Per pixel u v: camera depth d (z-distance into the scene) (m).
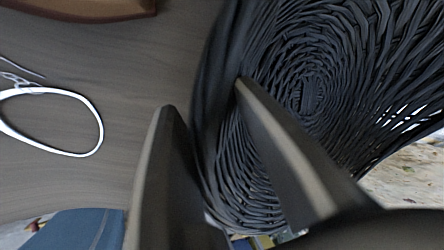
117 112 0.096
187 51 0.093
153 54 0.087
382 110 0.136
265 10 0.052
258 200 0.121
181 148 0.056
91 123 0.092
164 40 0.086
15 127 0.079
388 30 0.106
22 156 0.087
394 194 0.143
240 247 2.043
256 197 0.117
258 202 0.119
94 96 0.085
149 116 0.105
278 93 0.122
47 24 0.064
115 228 0.900
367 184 0.155
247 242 2.160
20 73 0.069
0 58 0.066
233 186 0.095
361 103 0.145
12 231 1.015
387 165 0.147
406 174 0.140
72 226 0.830
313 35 0.109
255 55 0.084
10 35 0.064
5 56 0.066
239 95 0.060
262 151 0.053
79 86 0.079
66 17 0.058
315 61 0.120
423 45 0.109
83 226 0.842
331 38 0.114
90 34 0.069
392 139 0.138
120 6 0.051
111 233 0.857
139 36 0.079
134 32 0.077
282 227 0.121
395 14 0.101
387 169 0.146
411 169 0.139
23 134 0.081
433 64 0.113
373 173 0.151
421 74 0.117
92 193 0.117
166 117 0.057
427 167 0.136
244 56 0.065
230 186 0.086
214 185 0.059
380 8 0.096
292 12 0.080
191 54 0.095
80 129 0.090
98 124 0.094
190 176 0.054
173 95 0.103
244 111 0.062
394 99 0.130
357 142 0.155
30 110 0.076
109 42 0.075
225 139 0.074
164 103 0.104
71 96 0.079
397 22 0.103
